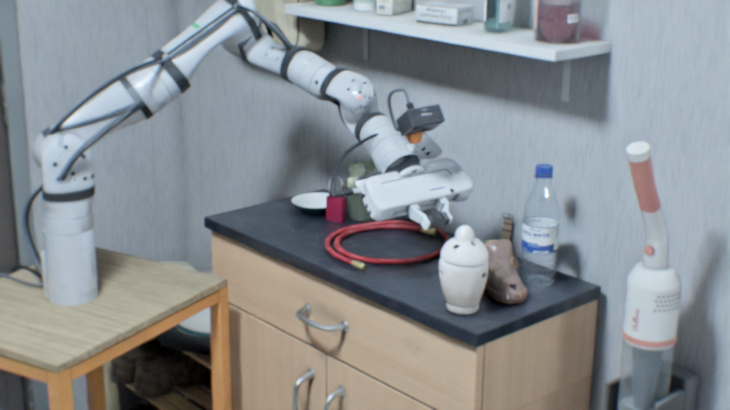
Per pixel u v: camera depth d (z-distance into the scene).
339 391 2.082
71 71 2.727
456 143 2.206
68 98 2.739
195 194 2.994
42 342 1.925
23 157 2.685
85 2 2.709
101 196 2.866
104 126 1.996
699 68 1.763
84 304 2.089
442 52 2.187
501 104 2.096
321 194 2.409
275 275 2.185
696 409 1.895
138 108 2.042
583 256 2.017
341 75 2.030
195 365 2.851
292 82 2.093
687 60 1.776
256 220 2.303
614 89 1.894
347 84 2.006
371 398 2.027
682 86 1.792
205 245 3.007
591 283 1.985
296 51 2.086
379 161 1.944
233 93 2.764
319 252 2.122
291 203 2.418
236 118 2.775
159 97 2.070
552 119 2.009
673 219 1.855
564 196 2.023
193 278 2.224
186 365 2.838
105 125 1.998
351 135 2.448
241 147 2.784
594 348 2.040
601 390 2.047
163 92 2.071
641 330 1.767
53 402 1.871
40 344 1.917
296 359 2.187
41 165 2.003
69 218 2.032
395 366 1.956
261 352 2.278
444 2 2.156
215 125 2.854
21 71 2.641
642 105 1.857
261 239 2.189
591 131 1.948
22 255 2.744
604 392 2.042
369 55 2.352
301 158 2.603
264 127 2.692
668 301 1.747
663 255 1.747
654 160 1.861
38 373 1.874
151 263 2.302
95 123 2.026
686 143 1.807
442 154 2.243
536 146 2.050
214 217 2.318
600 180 1.954
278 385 2.254
